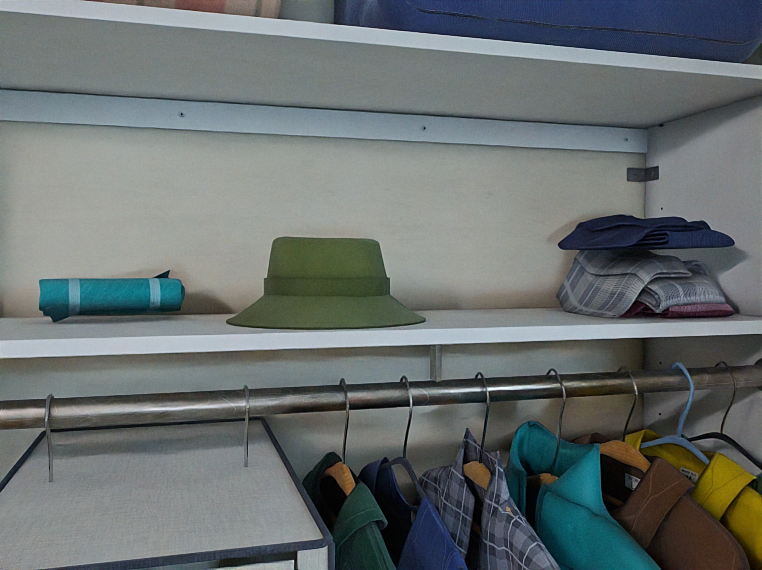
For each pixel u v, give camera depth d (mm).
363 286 934
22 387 1077
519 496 996
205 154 1144
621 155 1357
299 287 917
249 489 784
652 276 1057
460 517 992
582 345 1342
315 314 887
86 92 1081
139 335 792
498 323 958
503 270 1293
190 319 1030
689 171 1253
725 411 1174
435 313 1160
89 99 1088
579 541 888
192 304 1143
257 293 1172
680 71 965
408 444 1250
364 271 943
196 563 1115
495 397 949
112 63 926
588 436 1098
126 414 819
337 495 1016
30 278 1077
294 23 819
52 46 854
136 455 924
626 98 1120
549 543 934
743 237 1134
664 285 1048
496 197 1287
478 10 862
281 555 924
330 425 1210
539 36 900
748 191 1124
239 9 836
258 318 906
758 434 1107
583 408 1345
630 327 952
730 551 818
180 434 1039
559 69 955
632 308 1073
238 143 1158
